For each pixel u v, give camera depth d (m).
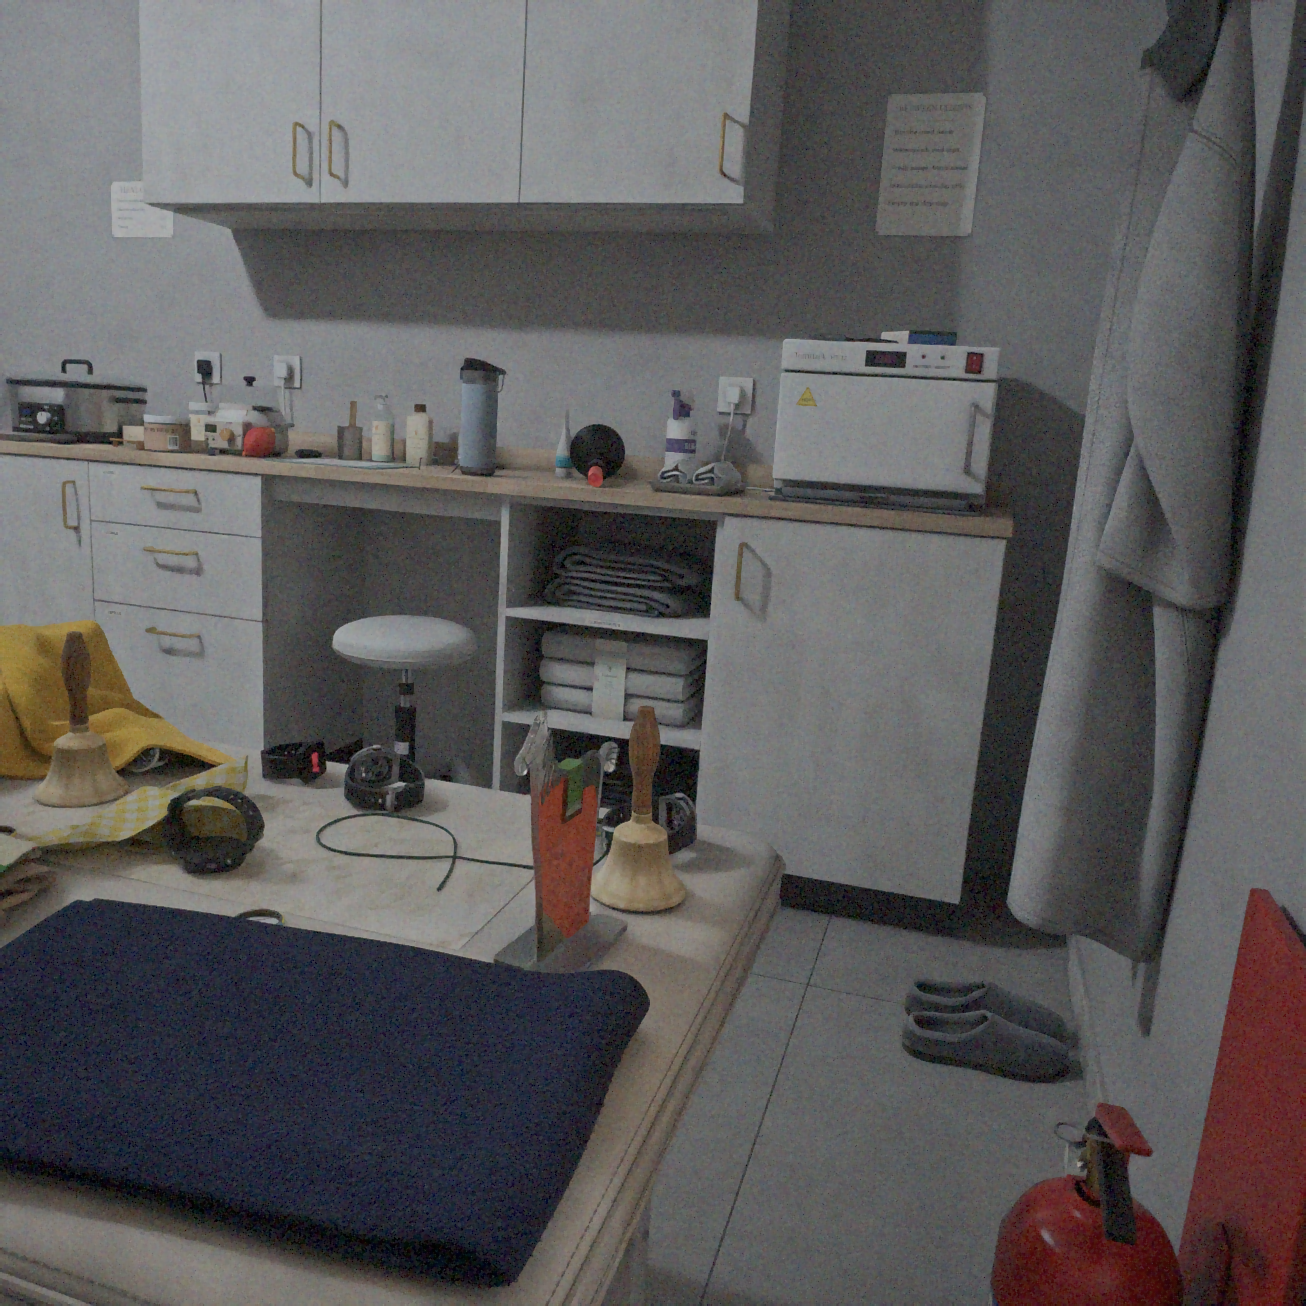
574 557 2.419
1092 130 2.266
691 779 2.783
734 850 1.018
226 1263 0.491
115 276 3.039
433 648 2.474
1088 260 2.312
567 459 2.580
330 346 2.879
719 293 2.555
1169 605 1.252
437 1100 0.577
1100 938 1.394
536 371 2.722
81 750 1.007
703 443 2.630
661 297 2.597
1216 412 1.176
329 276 2.844
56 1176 0.523
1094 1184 0.857
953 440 2.121
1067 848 1.333
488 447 2.395
